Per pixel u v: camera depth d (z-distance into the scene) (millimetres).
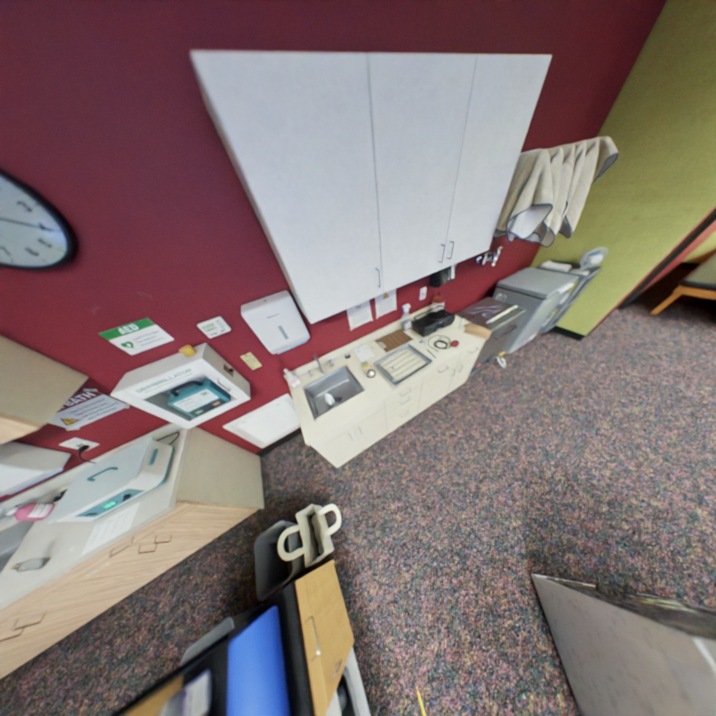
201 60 411
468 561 1191
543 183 992
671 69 1274
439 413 1952
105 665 1126
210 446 1355
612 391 1827
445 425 1850
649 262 1679
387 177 730
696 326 2226
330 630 847
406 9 698
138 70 526
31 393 673
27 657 1100
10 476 845
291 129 535
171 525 1041
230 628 1102
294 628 651
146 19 493
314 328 1334
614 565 1091
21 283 633
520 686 886
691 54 1208
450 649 983
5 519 976
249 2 547
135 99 547
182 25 520
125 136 573
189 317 926
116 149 578
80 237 638
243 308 973
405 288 1551
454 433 1780
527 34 933
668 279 2973
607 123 1556
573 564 1117
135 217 670
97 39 479
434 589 1133
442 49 811
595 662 737
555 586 919
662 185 1476
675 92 1294
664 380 1823
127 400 862
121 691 1051
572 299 2201
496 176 983
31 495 1027
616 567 1085
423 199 857
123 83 526
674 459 1388
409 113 647
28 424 633
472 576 1145
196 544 1322
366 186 712
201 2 515
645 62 1332
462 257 1227
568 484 1382
